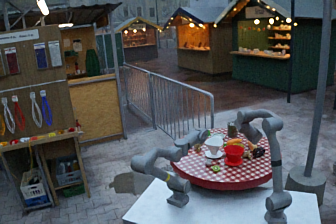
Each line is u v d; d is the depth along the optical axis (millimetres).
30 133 2257
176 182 1146
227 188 1194
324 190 2252
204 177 1242
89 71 5843
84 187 2965
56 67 2198
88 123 3985
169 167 3313
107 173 3260
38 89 2182
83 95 3825
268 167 1267
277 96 6122
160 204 1220
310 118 4529
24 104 2163
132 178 3117
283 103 5541
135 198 2716
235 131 1639
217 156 1413
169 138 4206
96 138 4078
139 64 14098
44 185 2611
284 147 3542
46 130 2317
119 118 4187
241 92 6714
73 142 2546
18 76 2073
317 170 2383
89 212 2511
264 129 1003
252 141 1357
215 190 1293
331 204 2255
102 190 2892
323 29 1841
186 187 1166
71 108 2365
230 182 1180
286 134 3958
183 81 8616
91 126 4021
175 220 1101
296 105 5339
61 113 2336
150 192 1322
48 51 2127
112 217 2427
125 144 4097
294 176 2342
